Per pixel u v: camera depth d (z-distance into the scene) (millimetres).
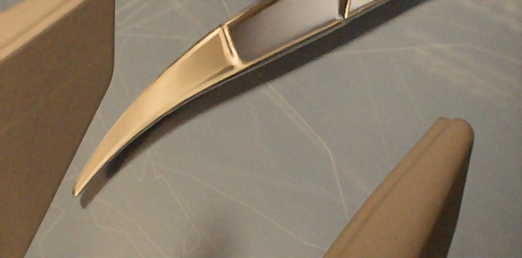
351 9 182
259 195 216
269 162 212
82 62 137
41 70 131
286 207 213
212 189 223
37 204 140
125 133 224
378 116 193
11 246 139
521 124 178
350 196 203
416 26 183
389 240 110
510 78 176
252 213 219
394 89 190
